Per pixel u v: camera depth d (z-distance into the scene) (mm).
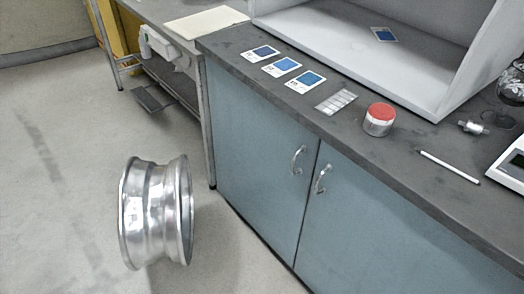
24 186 1760
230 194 1550
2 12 2369
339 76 969
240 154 1279
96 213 1658
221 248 1548
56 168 1856
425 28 1135
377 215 828
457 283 727
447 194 665
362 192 833
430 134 797
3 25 2404
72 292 1383
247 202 1434
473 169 719
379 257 896
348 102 873
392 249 841
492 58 806
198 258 1508
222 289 1413
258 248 1556
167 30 1352
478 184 684
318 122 812
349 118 829
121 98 2343
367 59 985
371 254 917
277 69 981
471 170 716
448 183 687
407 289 865
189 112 2266
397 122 825
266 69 978
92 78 2504
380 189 780
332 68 999
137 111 2247
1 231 1574
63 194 1732
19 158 1899
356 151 745
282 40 1117
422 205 667
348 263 1027
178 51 1384
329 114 833
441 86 895
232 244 1565
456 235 673
